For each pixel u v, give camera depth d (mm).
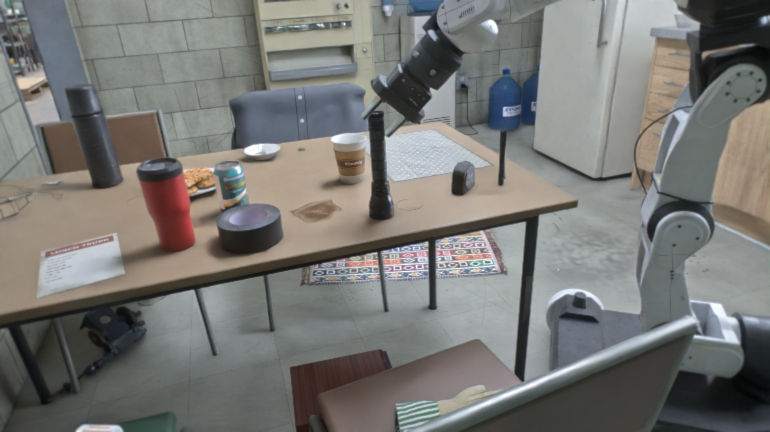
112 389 1696
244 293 2184
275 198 1223
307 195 1230
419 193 1208
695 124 1096
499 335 1851
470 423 515
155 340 1922
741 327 1324
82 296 870
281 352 1824
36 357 1865
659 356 622
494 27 924
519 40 4242
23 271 959
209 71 3582
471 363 1087
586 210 2762
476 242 2490
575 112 3119
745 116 2240
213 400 1629
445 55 894
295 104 2055
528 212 1102
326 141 1633
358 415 972
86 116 1263
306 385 1214
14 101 2090
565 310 1627
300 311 2045
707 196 1177
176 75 3526
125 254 1001
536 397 544
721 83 1044
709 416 1271
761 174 2217
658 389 675
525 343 1344
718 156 1130
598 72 2869
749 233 2388
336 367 1265
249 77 3683
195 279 919
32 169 2146
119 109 3497
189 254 988
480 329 1887
